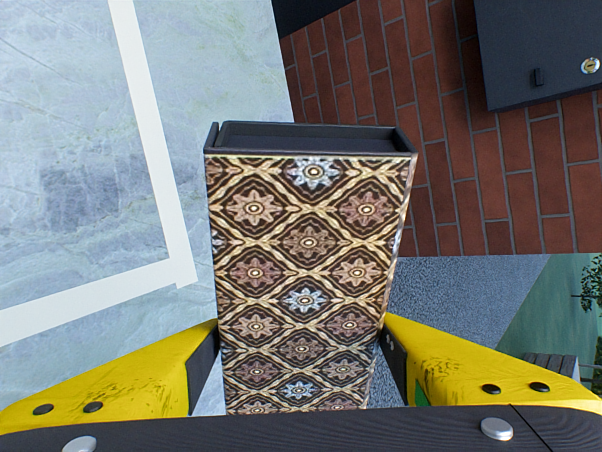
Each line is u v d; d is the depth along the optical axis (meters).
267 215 0.133
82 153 0.425
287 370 0.174
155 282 0.477
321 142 0.145
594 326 11.976
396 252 0.147
